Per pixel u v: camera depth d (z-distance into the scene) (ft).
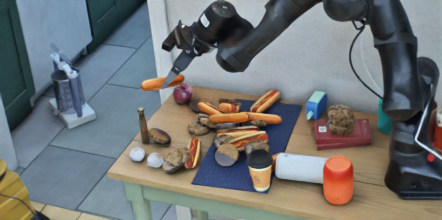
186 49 8.763
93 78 16.111
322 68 9.893
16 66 14.467
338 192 8.470
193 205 9.319
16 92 14.578
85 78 16.136
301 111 10.031
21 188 12.019
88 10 16.318
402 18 7.853
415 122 8.311
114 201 13.055
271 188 8.911
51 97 15.678
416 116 8.338
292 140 9.575
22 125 14.990
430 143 9.313
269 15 8.202
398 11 7.828
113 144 14.296
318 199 8.702
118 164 9.470
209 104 10.099
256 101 10.258
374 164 9.095
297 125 9.805
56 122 14.980
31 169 13.898
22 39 14.456
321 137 9.368
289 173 8.847
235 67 8.474
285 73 10.131
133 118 14.889
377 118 9.787
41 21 14.927
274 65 10.133
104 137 14.485
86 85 15.924
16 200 11.912
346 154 9.281
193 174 9.214
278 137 9.620
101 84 15.909
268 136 9.651
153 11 10.350
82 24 16.182
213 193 8.931
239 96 10.403
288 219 8.886
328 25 9.565
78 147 14.306
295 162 8.829
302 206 8.634
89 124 14.847
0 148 13.461
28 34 14.629
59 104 14.886
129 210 12.851
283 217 8.898
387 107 7.957
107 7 16.961
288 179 8.940
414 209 8.446
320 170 8.742
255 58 10.186
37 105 15.491
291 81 10.157
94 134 14.583
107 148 14.216
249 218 9.095
